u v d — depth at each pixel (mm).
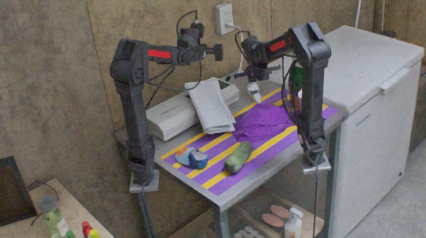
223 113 1635
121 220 1913
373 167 2161
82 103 1593
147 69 1278
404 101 2172
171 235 2077
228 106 1818
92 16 1503
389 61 2039
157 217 2063
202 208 2268
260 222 2099
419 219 2300
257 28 2100
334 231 2123
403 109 2197
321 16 2425
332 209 1965
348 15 2615
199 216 2171
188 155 1490
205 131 1601
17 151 1469
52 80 1479
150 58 1319
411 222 2291
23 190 1357
